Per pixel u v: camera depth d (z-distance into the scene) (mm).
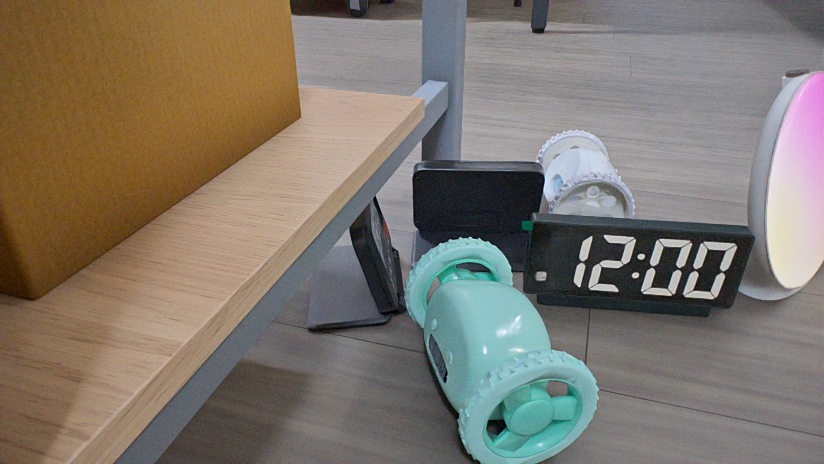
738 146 896
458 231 652
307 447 409
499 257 478
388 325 524
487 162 597
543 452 389
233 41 371
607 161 648
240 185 364
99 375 221
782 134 483
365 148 417
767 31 1646
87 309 256
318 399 447
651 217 699
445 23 604
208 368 270
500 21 1775
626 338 509
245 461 398
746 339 508
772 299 555
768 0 2126
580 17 1832
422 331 517
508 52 1427
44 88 248
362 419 430
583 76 1240
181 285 271
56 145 258
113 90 284
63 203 266
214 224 321
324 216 350
